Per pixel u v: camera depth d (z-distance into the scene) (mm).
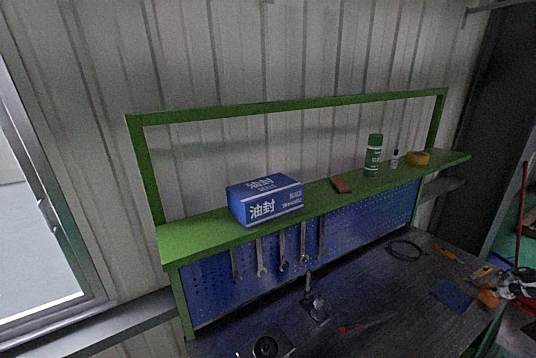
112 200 924
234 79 1000
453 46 1674
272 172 1248
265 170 1241
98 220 922
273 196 790
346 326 1096
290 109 927
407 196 1668
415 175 1163
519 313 1198
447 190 2101
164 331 1271
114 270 1023
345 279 1385
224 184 1147
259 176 1235
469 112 2040
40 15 669
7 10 636
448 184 2124
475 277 1352
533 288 1042
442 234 2536
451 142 2180
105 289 1013
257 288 1206
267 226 789
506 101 1870
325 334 1091
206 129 1013
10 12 640
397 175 1157
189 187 1064
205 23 877
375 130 1577
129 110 851
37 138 734
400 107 1627
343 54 1236
